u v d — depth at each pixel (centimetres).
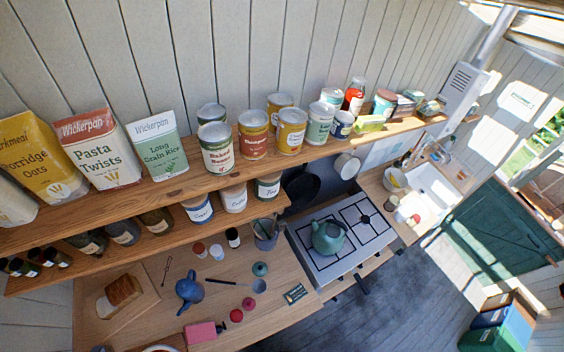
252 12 40.5
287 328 145.6
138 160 44.5
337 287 107.2
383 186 141.9
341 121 58.4
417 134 142.8
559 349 75.4
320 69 62.2
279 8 42.2
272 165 53.1
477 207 169.7
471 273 184.2
